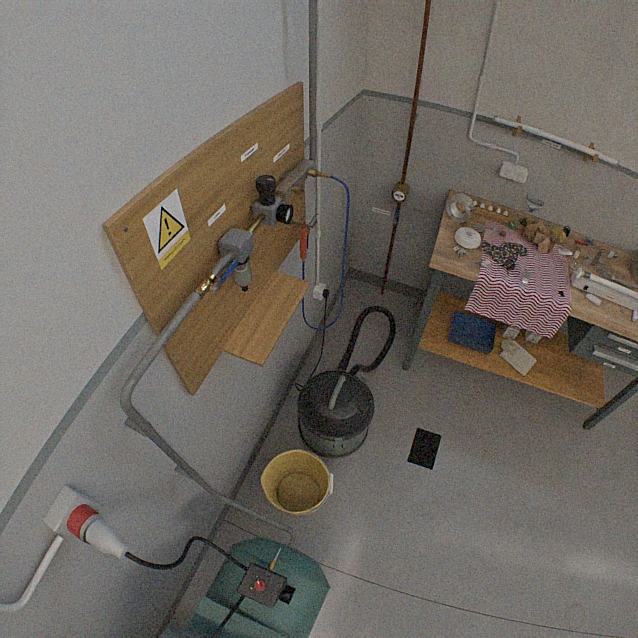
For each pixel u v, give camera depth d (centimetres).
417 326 178.1
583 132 124.0
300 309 172.8
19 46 28.2
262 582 77.6
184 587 132.3
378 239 220.3
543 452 174.6
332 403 147.1
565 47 102.9
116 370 66.8
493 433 183.6
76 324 53.9
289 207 92.5
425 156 168.8
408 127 161.0
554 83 115.8
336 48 111.6
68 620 61.9
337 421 148.8
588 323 136.0
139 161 55.7
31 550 50.4
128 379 62.6
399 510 160.8
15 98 31.1
